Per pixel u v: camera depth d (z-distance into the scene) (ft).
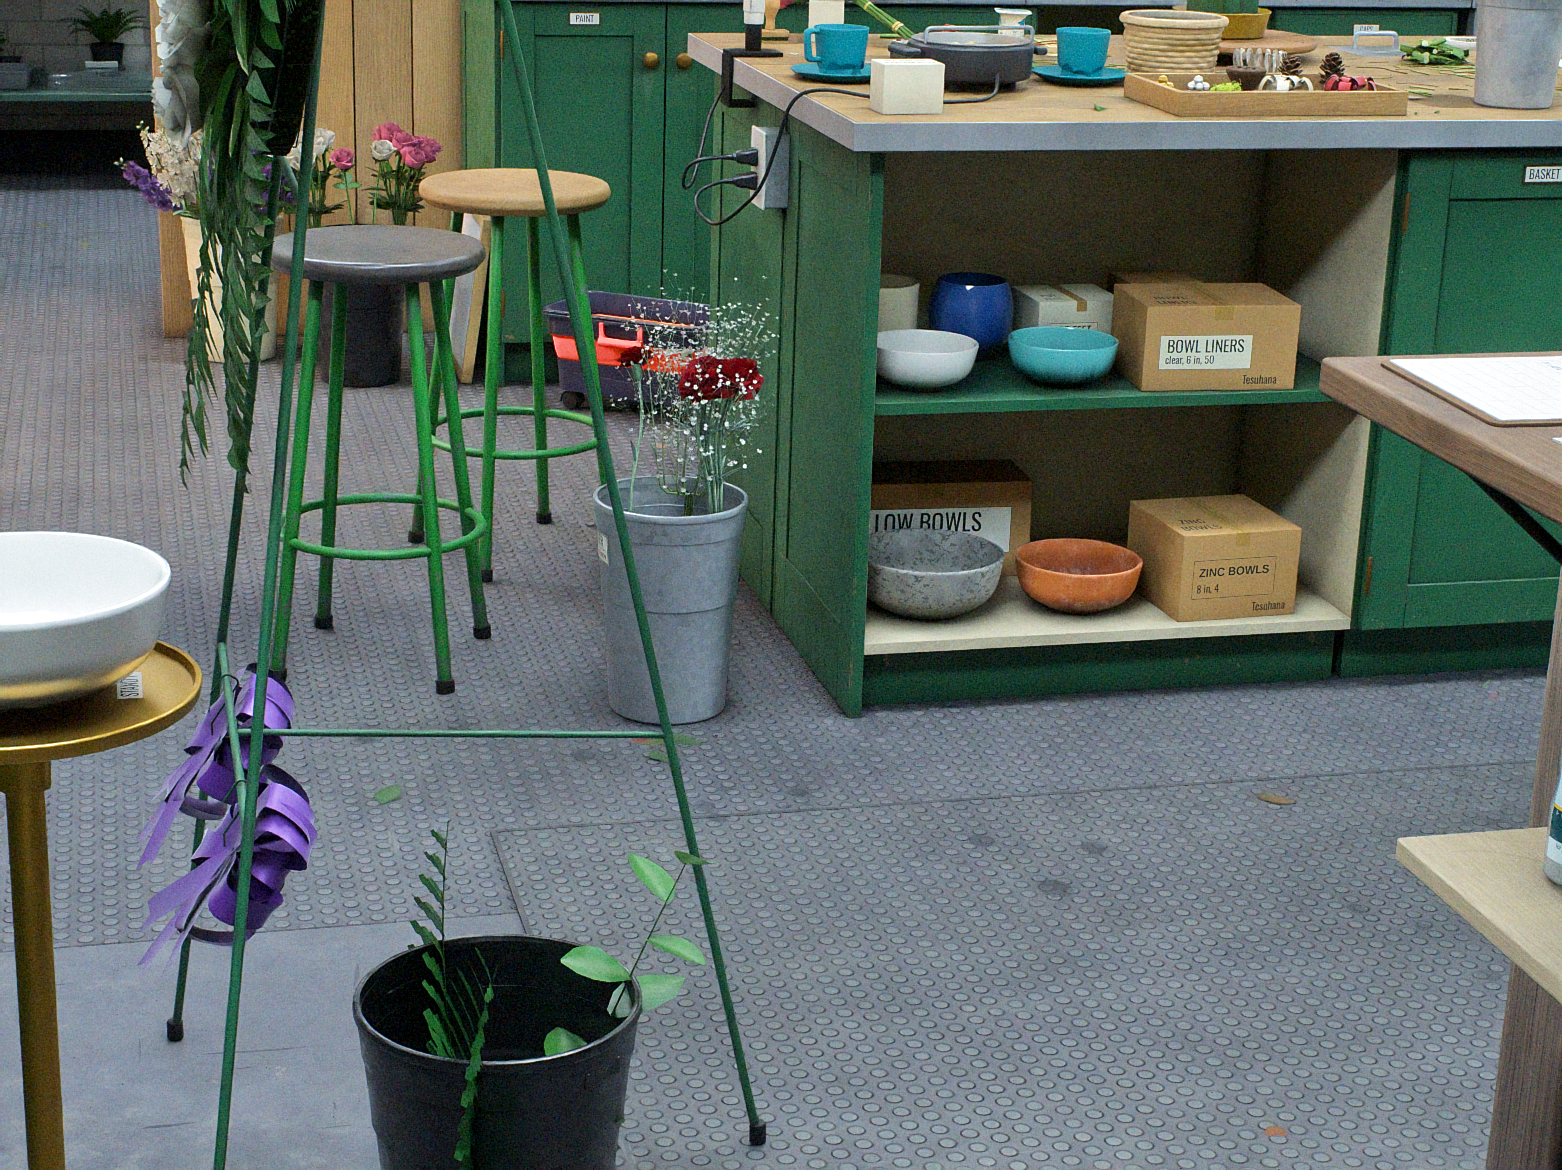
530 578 14.987
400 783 12.023
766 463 14.409
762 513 14.609
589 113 18.843
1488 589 13.589
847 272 12.680
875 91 12.252
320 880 10.990
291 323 7.218
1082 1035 9.845
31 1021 5.845
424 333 20.946
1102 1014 10.013
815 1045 9.703
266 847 7.722
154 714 5.548
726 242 15.177
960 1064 9.599
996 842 11.549
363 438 17.809
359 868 11.117
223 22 6.807
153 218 25.366
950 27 13.020
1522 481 5.855
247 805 7.337
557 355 18.648
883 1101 9.320
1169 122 12.276
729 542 12.635
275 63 6.870
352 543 15.520
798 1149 8.985
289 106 7.001
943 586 13.020
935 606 13.080
